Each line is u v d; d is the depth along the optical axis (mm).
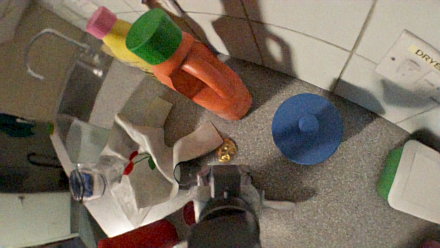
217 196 134
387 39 144
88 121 489
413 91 178
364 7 124
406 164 229
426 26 94
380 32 141
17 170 669
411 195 220
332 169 335
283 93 369
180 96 414
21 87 332
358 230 310
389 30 131
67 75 612
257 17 219
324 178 336
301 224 334
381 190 281
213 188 133
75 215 1565
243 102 327
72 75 615
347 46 194
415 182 221
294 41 242
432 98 175
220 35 314
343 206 323
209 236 86
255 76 384
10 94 259
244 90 311
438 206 204
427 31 98
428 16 83
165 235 338
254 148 367
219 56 407
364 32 156
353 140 333
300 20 190
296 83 366
